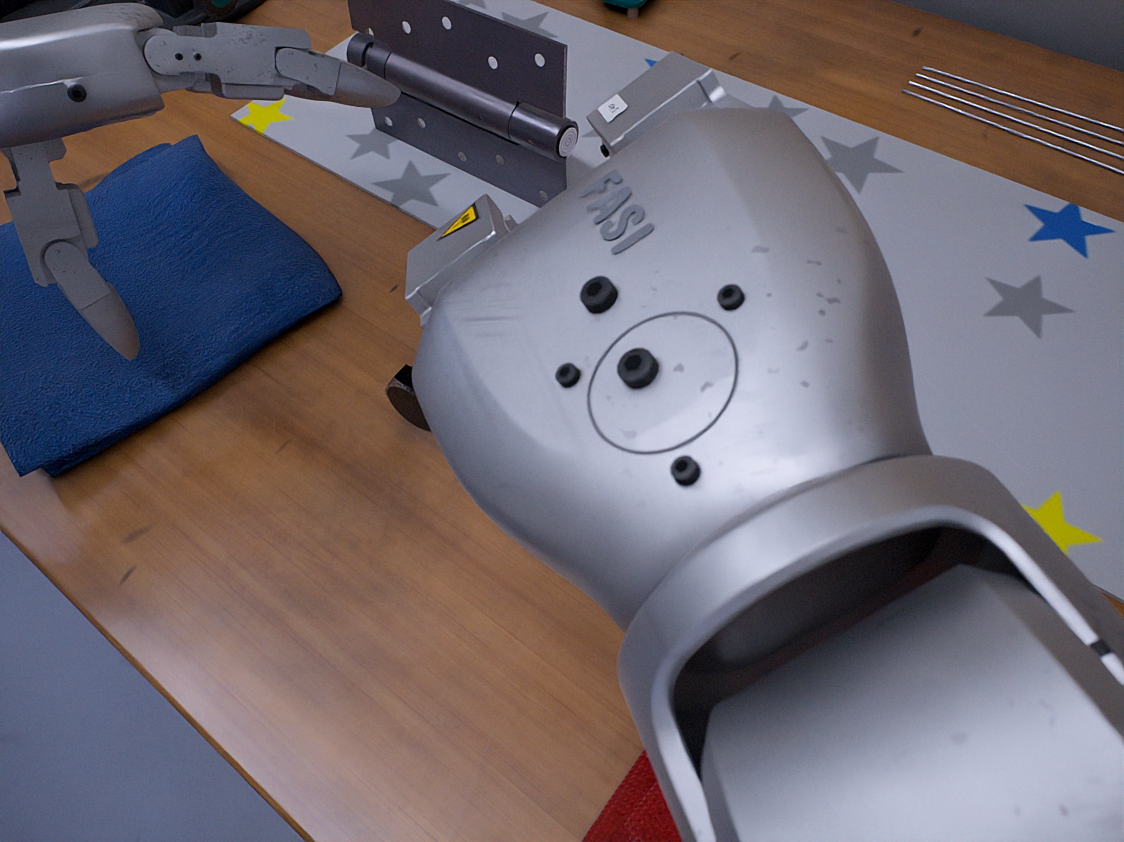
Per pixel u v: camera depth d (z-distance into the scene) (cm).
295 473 39.5
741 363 12.0
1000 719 7.9
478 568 36.2
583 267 14.6
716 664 13.5
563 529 12.7
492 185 50.1
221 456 40.3
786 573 9.6
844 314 12.0
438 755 31.9
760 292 12.4
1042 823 7.4
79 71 29.9
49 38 29.3
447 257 19.6
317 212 50.0
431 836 30.3
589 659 33.7
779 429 11.3
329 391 42.2
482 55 43.4
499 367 14.5
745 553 9.9
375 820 30.7
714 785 9.4
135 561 37.4
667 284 13.4
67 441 39.0
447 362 15.5
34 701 128.1
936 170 48.6
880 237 45.8
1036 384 39.7
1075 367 40.1
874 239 13.0
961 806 7.7
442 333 15.9
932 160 49.1
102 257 46.8
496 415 14.0
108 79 30.4
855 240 12.7
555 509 12.8
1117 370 39.9
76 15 30.1
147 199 48.2
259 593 36.2
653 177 14.8
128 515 38.8
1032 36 57.0
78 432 39.4
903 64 55.0
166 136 55.1
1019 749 7.7
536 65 41.5
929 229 45.9
